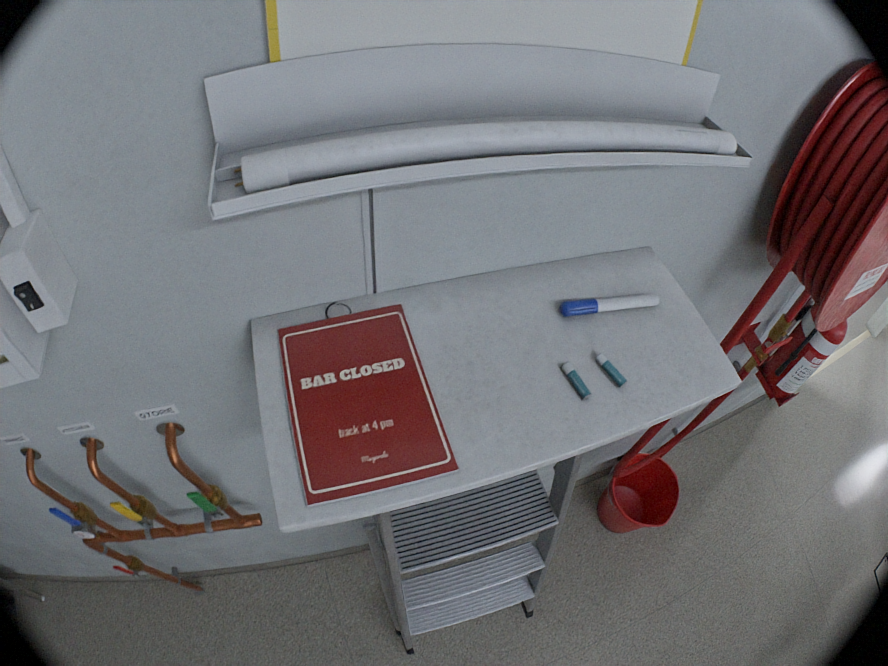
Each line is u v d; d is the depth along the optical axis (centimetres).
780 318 102.5
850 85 38.1
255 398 62.7
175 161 32.7
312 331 49.4
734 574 149.5
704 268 72.9
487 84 34.7
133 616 125.5
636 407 46.4
